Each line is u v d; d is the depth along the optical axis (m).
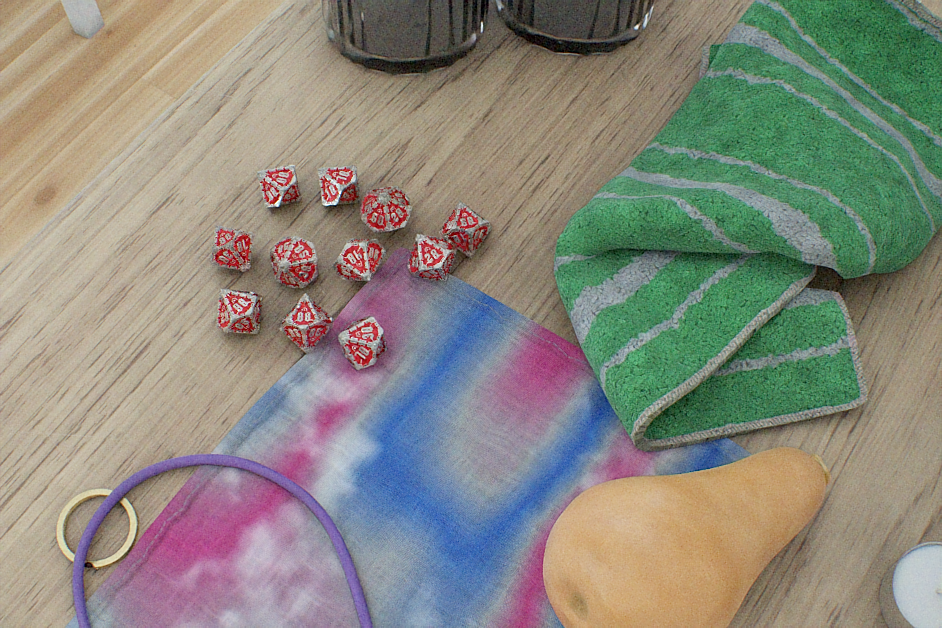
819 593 0.419
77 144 1.544
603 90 0.542
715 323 0.452
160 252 0.487
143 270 0.482
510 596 0.415
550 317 0.477
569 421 0.452
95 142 1.547
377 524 0.427
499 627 0.409
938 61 0.517
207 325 0.470
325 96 0.534
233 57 0.546
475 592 0.415
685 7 0.574
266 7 1.687
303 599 0.411
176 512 0.426
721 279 0.459
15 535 0.419
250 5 1.689
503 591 0.416
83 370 0.457
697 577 0.356
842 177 0.465
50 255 0.484
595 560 0.362
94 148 1.541
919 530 0.433
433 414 0.452
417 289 0.481
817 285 0.490
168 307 0.473
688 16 0.570
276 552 0.420
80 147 1.542
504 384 0.459
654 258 0.468
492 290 0.483
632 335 0.443
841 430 0.455
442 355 0.465
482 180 0.512
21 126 1.559
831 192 0.458
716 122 0.500
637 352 0.439
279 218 0.498
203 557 0.418
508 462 0.442
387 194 0.479
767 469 0.405
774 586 0.420
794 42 0.522
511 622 0.410
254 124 0.525
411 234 0.496
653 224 0.453
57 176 1.515
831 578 0.422
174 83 1.605
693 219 0.451
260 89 0.536
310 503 0.426
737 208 0.448
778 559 0.426
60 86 1.598
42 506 0.426
